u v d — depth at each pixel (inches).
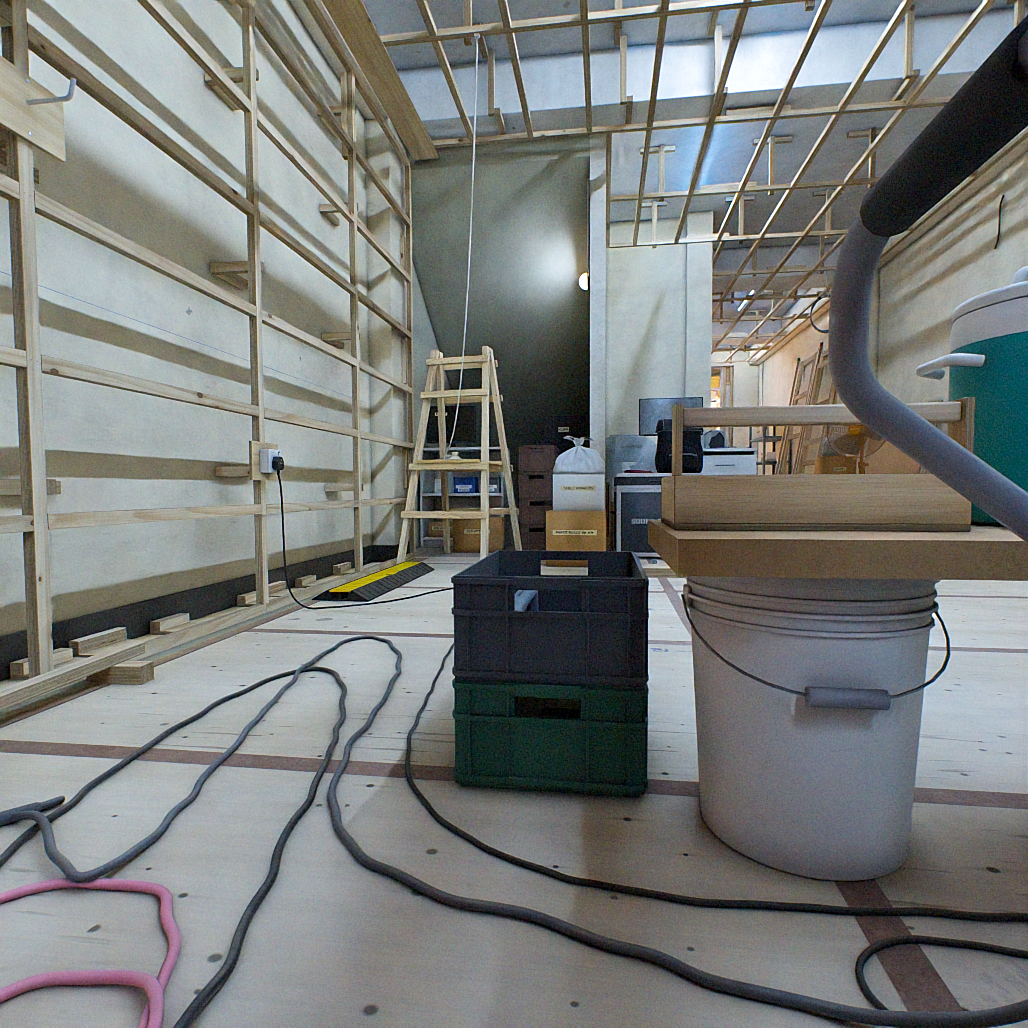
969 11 131.67
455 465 146.29
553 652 36.14
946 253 202.44
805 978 22.77
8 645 59.54
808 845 28.37
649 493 156.13
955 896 27.30
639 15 111.99
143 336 77.21
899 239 214.44
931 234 211.76
